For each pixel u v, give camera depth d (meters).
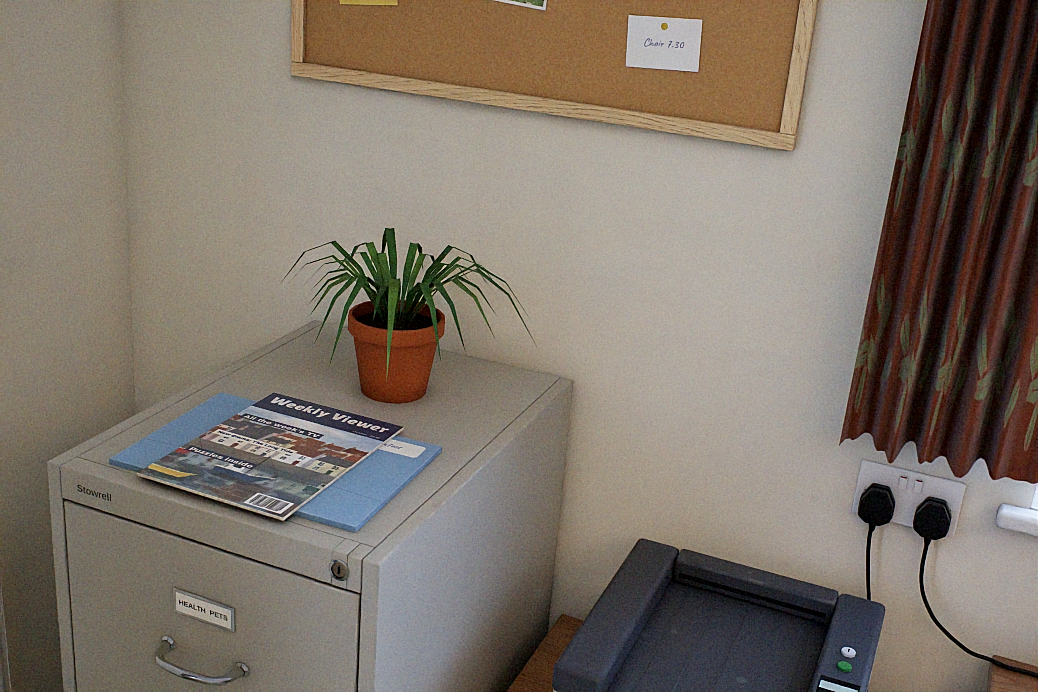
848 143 1.594
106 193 2.057
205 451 1.495
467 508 1.522
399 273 1.934
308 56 1.867
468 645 1.638
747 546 1.835
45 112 1.886
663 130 1.670
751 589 1.712
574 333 1.842
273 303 2.052
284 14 1.872
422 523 1.395
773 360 1.728
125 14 1.992
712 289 1.732
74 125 1.952
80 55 1.931
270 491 1.412
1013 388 1.501
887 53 1.540
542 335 1.865
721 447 1.802
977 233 1.463
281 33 1.885
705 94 1.639
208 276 2.091
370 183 1.904
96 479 1.436
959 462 1.541
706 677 1.549
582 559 1.962
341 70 1.842
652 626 1.649
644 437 1.848
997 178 1.439
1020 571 1.678
